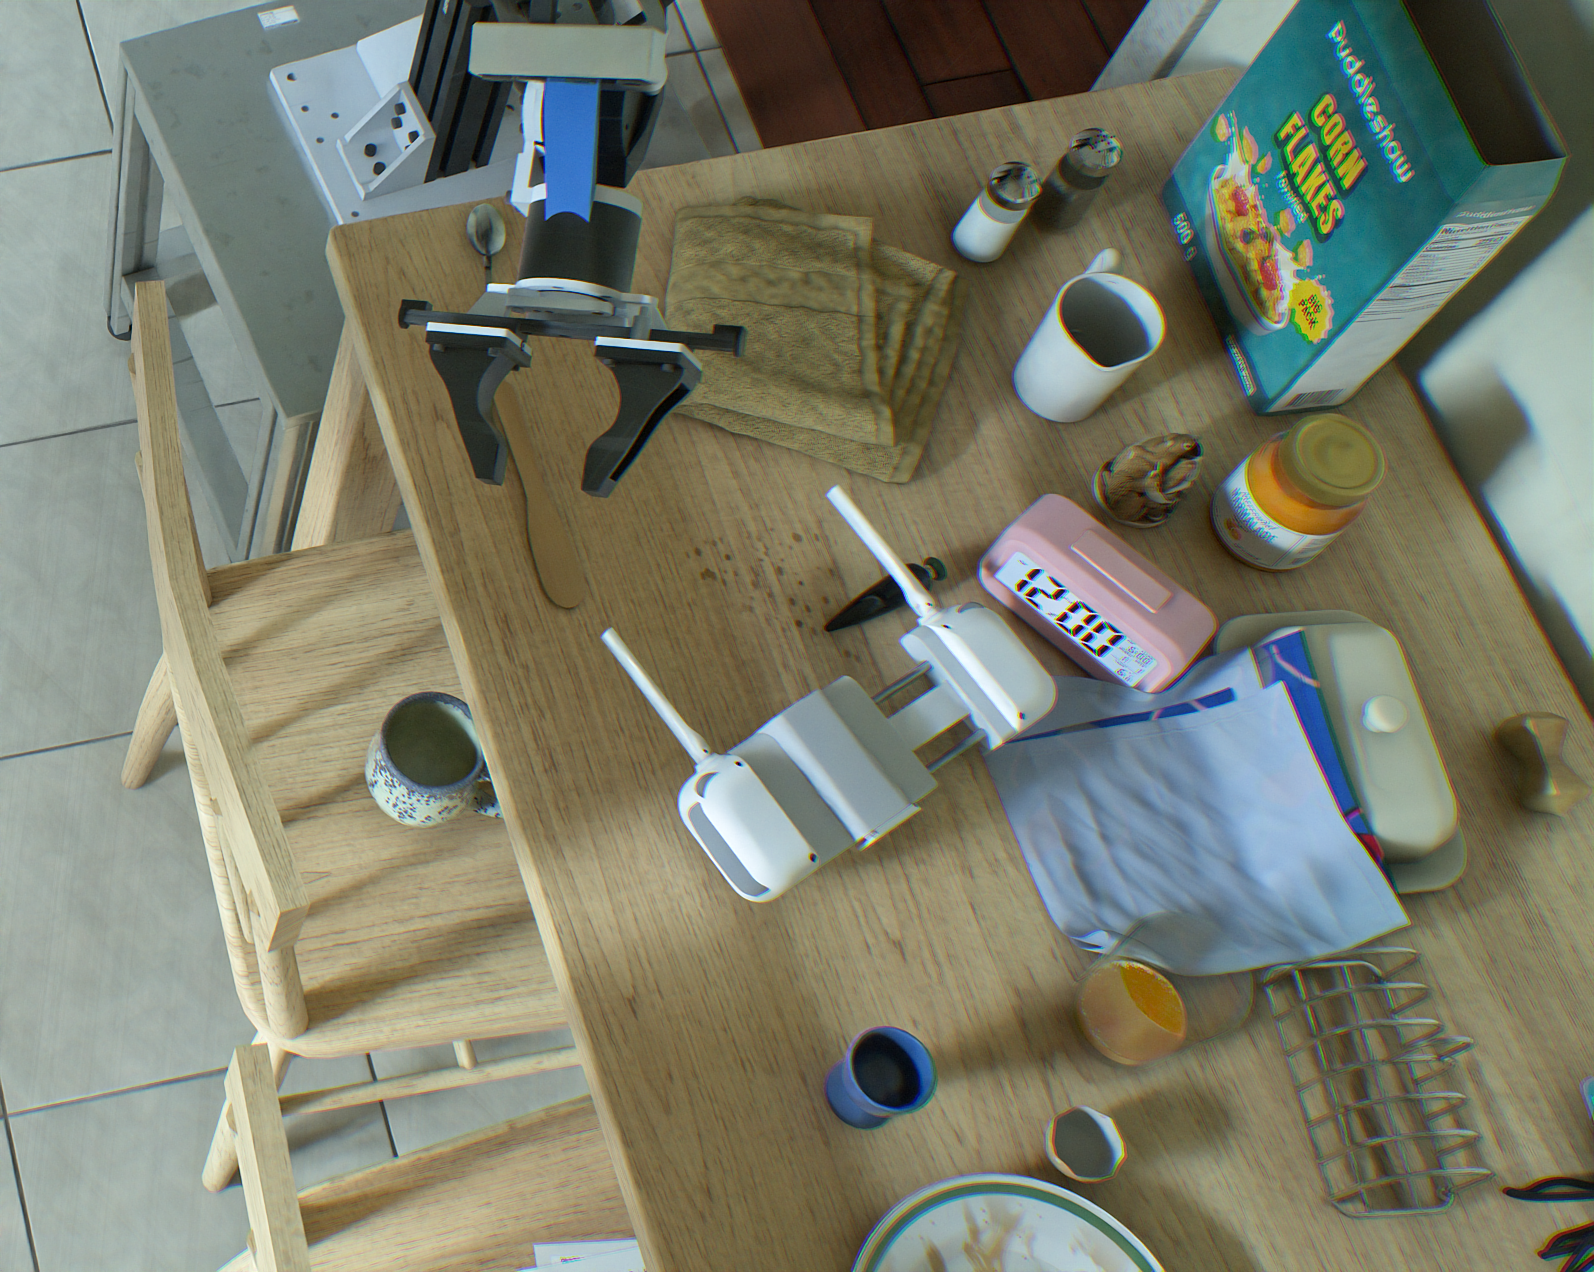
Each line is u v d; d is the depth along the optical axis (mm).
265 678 1890
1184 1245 1409
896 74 2727
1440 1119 1443
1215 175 1674
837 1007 1473
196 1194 2149
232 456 2339
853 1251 1406
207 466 2334
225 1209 2144
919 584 1545
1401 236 1484
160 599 1522
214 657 1439
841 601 1600
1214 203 1679
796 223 1707
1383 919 1478
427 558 1627
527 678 1573
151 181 2300
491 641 1585
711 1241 1409
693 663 1579
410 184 2068
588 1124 1731
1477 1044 1464
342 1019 1765
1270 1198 1421
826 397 1628
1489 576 1610
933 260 1724
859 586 1605
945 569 1611
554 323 1227
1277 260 1613
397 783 1760
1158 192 1752
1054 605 1563
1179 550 1618
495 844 1828
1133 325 1626
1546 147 1438
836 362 1648
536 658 1580
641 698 1567
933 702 1514
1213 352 1690
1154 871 1510
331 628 1910
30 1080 2196
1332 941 1483
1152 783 1537
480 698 1567
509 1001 1772
